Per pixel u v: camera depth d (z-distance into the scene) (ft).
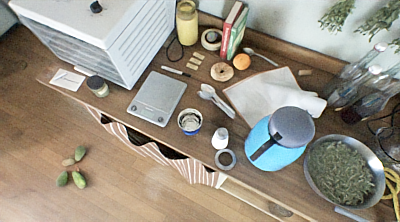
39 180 5.392
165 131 2.737
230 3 2.930
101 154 5.626
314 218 2.334
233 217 5.009
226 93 2.934
